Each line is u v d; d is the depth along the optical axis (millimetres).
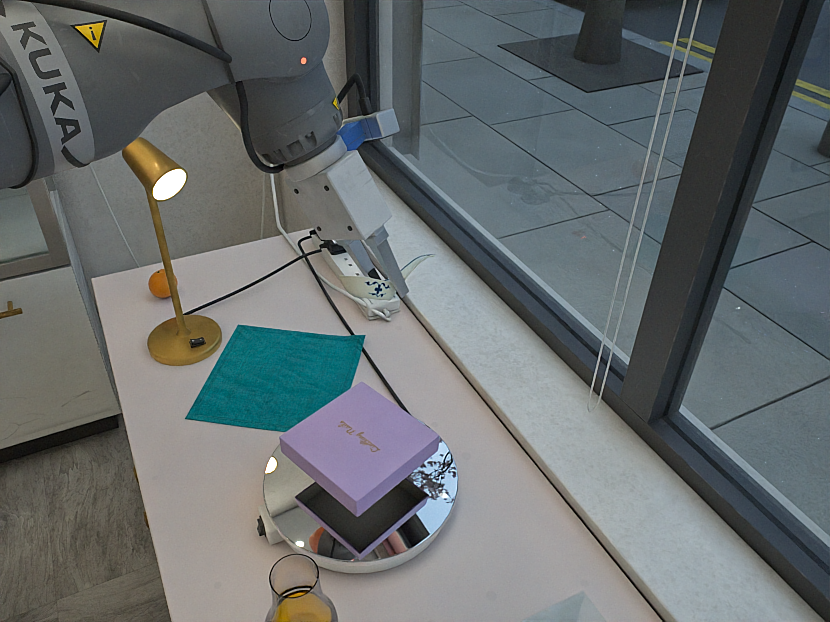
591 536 876
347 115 1692
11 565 1438
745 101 689
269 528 840
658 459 949
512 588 818
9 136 512
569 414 1014
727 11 681
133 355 1135
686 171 781
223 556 845
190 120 1737
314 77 666
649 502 892
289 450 838
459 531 879
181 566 833
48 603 1373
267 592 809
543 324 1138
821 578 779
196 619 781
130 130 581
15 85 499
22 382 1490
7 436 1547
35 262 1359
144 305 1242
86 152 571
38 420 1560
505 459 973
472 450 985
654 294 881
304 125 671
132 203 1788
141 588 1402
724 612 775
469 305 1221
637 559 826
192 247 1935
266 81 630
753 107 691
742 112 696
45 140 535
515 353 1121
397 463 813
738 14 671
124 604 1374
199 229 1914
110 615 1356
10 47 507
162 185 947
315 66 634
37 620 1345
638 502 892
